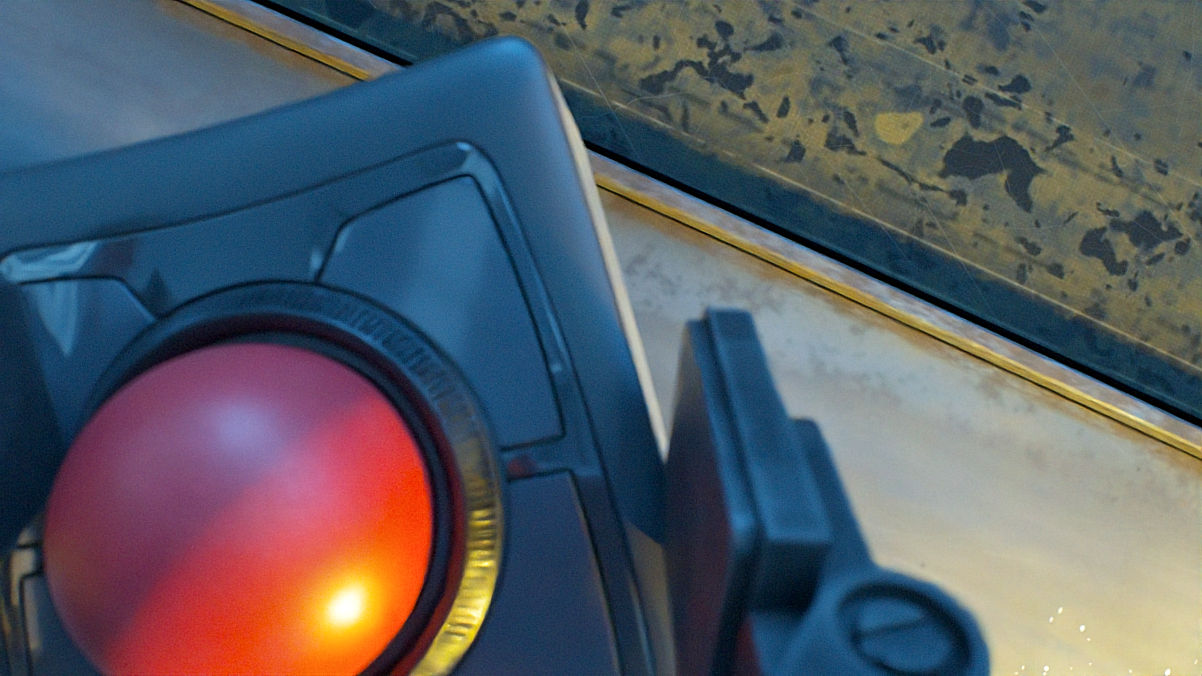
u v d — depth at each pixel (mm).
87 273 109
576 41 297
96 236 109
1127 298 293
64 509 82
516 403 103
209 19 299
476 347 103
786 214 295
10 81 300
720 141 296
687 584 82
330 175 106
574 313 104
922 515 294
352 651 88
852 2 295
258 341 105
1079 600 292
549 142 106
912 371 294
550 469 102
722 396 79
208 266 106
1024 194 294
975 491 293
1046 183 294
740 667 66
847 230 295
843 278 283
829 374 294
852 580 60
